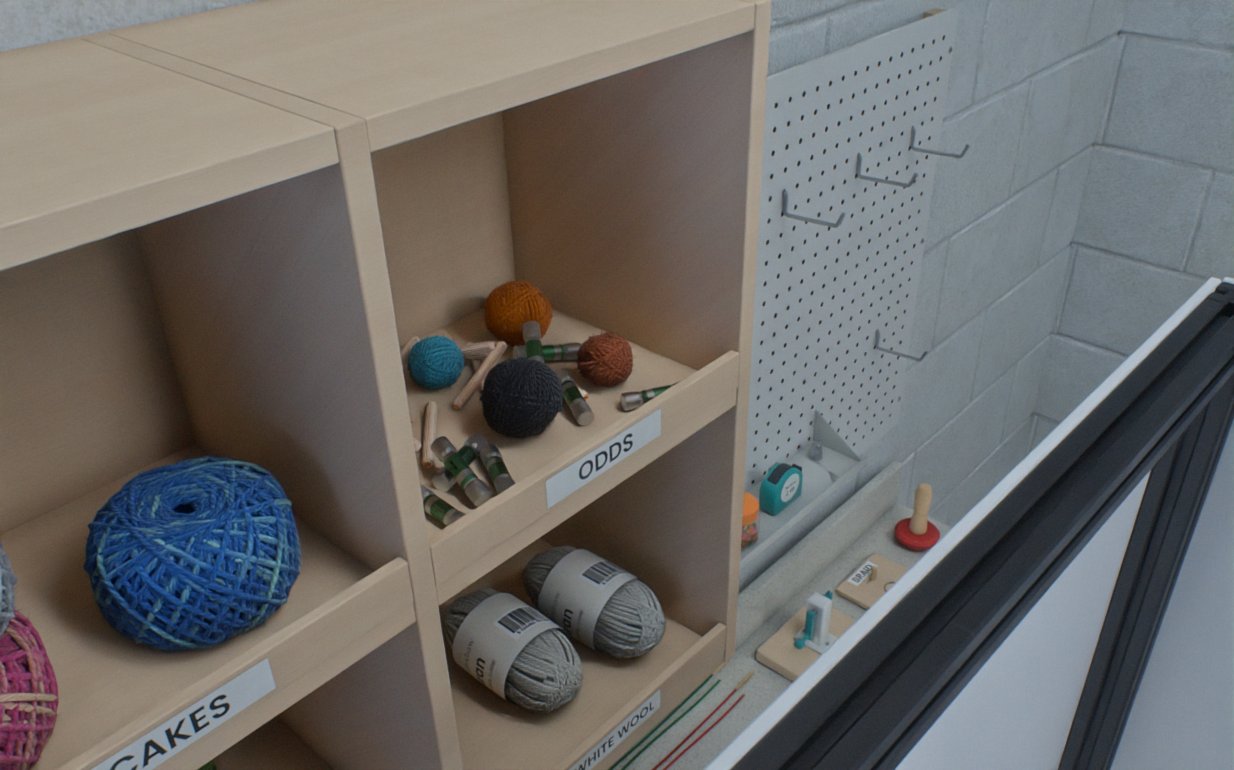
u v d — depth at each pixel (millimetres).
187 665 569
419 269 844
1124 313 2074
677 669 891
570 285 882
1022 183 1776
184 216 601
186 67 543
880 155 1301
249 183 439
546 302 845
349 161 470
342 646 577
